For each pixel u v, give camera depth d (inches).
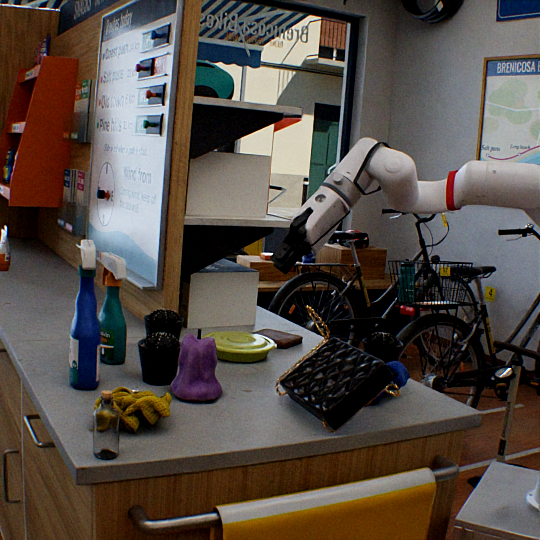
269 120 71.81
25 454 62.09
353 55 233.91
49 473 52.17
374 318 177.76
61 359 58.23
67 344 62.74
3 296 78.61
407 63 229.64
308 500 43.94
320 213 53.18
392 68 235.87
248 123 70.78
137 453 41.63
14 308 73.67
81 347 50.84
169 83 66.53
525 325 185.22
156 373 54.03
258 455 44.38
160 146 68.25
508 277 191.15
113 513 40.68
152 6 71.74
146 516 40.00
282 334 70.72
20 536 68.02
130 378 55.36
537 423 150.47
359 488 45.94
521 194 50.75
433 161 218.97
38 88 100.23
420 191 56.67
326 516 44.17
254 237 73.05
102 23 88.61
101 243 86.20
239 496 44.67
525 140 185.32
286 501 43.33
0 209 122.90
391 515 47.05
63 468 47.54
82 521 43.15
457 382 134.05
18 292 81.43
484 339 198.74
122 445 42.54
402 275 131.60
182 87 65.86
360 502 45.43
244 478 44.63
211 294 73.36
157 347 53.82
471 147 204.15
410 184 53.68
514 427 147.53
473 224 203.51
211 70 82.95
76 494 44.31
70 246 103.11
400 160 53.03
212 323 73.93
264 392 55.05
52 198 103.84
